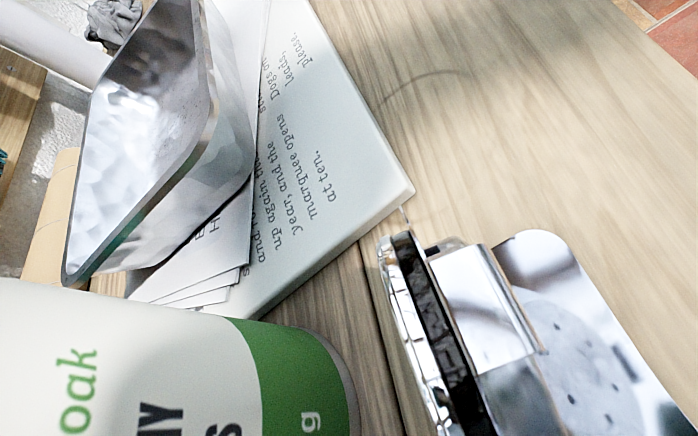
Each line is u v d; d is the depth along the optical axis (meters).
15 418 0.070
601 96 0.122
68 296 0.094
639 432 0.091
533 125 0.133
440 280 0.054
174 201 0.180
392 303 0.062
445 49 0.168
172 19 0.273
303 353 0.136
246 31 0.262
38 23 0.429
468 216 0.137
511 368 0.057
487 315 0.050
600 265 0.108
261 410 0.108
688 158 0.103
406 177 0.153
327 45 0.209
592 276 0.108
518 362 0.057
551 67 0.135
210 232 0.209
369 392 0.138
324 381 0.133
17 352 0.074
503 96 0.143
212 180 0.180
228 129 0.175
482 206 0.135
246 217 0.193
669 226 0.101
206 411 0.096
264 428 0.107
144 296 0.231
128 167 0.267
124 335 0.093
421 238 0.145
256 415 0.106
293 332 0.147
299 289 0.176
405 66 0.180
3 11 0.411
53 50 0.439
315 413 0.122
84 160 0.251
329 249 0.161
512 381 0.057
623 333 0.098
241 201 0.201
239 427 0.101
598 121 0.120
